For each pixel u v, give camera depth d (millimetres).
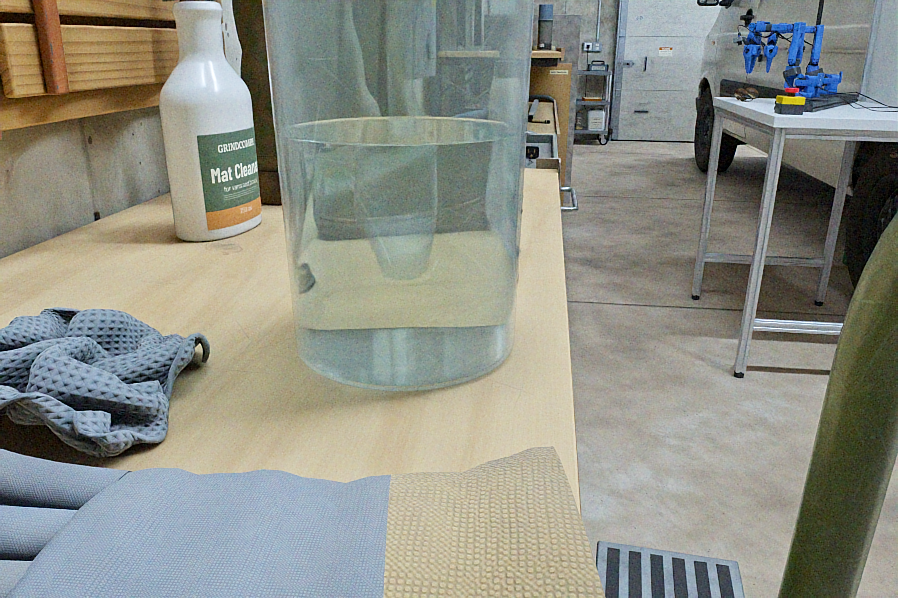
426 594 174
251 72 713
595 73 7691
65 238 629
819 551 231
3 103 533
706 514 1677
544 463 221
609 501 1729
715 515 1673
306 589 180
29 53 533
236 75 621
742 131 5042
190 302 470
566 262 3644
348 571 183
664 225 4406
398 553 187
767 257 2998
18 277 521
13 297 479
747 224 4443
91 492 222
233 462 289
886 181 2880
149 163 798
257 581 182
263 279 517
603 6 7929
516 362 382
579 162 6787
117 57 646
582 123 7994
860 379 208
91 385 299
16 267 545
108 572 185
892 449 214
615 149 7665
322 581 183
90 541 195
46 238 634
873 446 212
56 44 546
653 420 2105
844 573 230
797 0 3926
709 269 3537
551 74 4076
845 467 218
